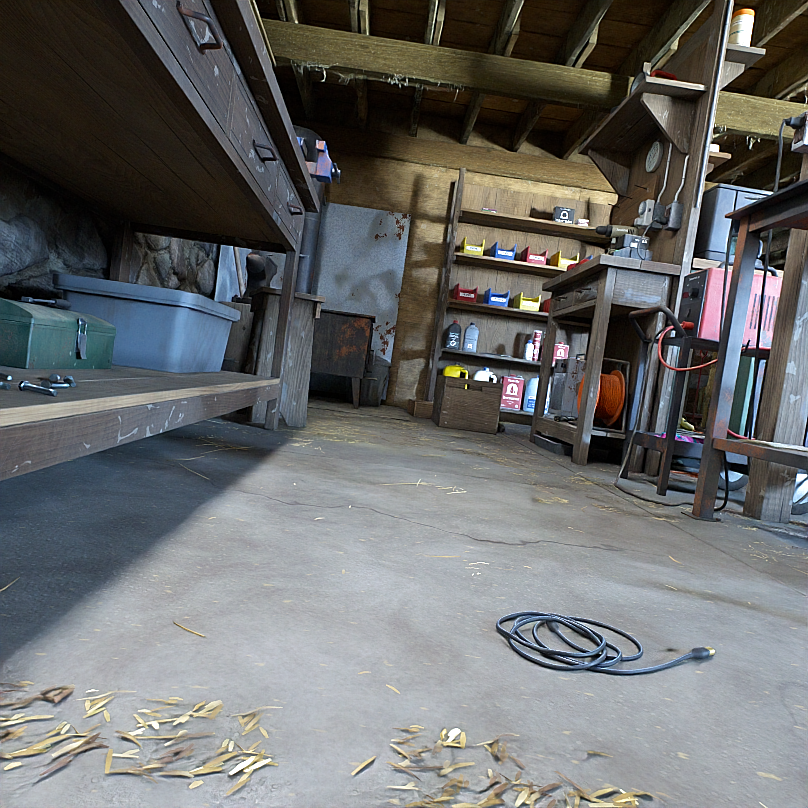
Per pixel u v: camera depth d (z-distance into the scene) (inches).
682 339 80.41
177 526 38.38
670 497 80.47
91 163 61.40
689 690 25.64
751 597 40.30
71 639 22.79
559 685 24.49
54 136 54.20
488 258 176.64
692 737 21.98
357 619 28.14
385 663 24.31
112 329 57.55
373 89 178.27
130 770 16.28
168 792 15.78
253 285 117.08
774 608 38.61
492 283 190.83
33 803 14.81
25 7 32.44
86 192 74.94
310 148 160.83
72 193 76.13
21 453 25.77
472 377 192.32
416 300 190.91
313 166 84.46
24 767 15.96
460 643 27.11
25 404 26.19
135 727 18.21
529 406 184.29
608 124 116.66
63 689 19.49
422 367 192.16
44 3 31.76
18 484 42.96
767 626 35.03
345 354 159.24
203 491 48.40
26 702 18.46
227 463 61.40
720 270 82.97
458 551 41.52
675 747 21.17
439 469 76.88
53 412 27.99
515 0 115.59
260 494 50.07
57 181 71.26
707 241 101.38
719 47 98.50
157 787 15.90
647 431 102.93
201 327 72.88
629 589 38.36
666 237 107.53
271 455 69.85
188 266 130.65
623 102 108.39
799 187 56.45
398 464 76.31
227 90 47.14
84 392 34.26
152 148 53.73
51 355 47.47
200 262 139.23
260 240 91.01
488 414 140.85
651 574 42.47
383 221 188.18
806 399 71.23
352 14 127.71
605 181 189.64
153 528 37.32
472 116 168.92
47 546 31.88
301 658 23.77
